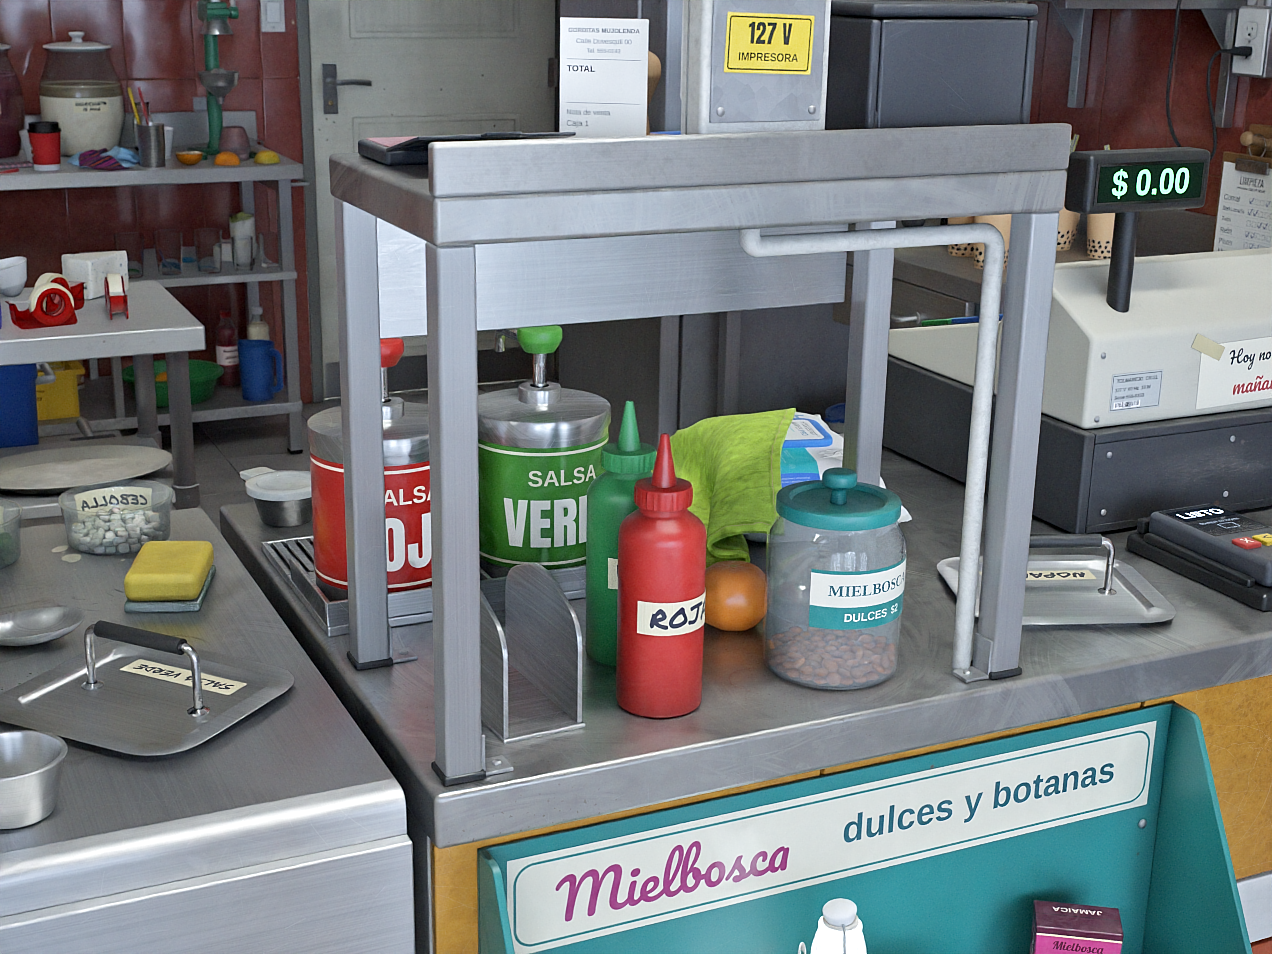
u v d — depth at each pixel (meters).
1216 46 3.239
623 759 1.146
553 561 1.413
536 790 1.120
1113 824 1.389
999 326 1.674
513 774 1.120
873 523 1.226
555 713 1.204
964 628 1.282
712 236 1.333
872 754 1.235
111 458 2.925
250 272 4.855
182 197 5.248
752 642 1.342
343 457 1.246
